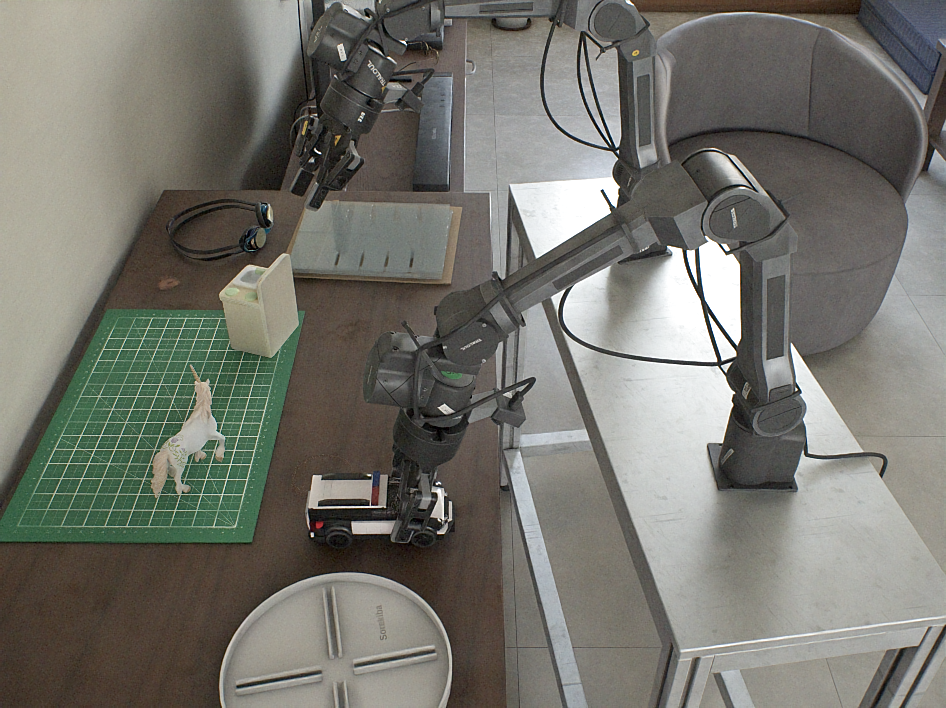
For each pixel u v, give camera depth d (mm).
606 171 3347
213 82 2131
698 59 2532
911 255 2948
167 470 1137
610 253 887
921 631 1005
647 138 1383
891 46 4190
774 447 1093
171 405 1267
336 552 1081
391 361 925
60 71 1331
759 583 1019
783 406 1034
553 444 2083
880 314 2704
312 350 1366
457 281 1507
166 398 1278
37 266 1264
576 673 1640
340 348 1371
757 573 1029
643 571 1065
